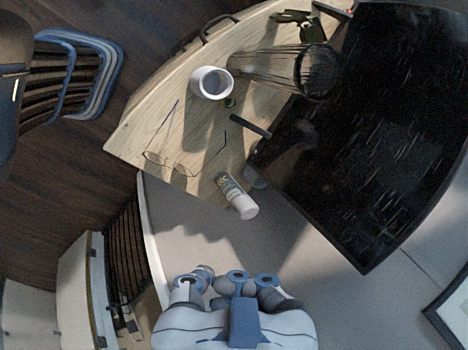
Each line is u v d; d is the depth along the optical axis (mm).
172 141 368
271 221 484
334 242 225
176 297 118
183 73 291
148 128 328
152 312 2003
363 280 279
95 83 596
